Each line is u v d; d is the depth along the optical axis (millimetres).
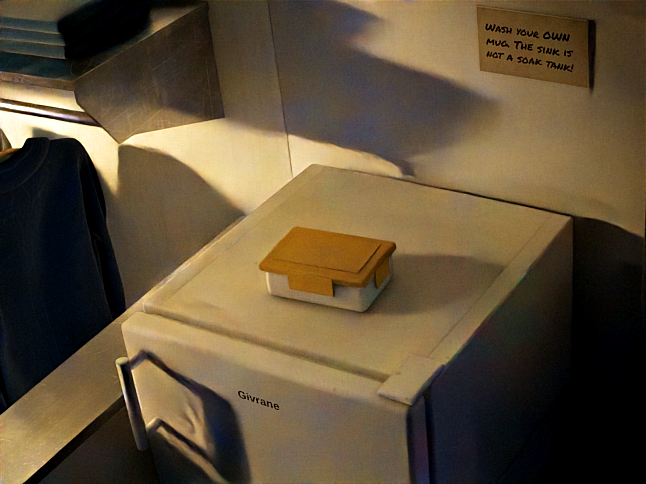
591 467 2484
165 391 2086
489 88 2114
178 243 2839
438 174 2290
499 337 1975
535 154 2137
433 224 2164
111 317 2925
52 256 2732
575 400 2408
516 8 1989
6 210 2560
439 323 1922
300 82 2355
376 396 1805
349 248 2004
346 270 1952
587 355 2326
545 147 2116
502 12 2002
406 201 2242
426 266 2058
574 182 2122
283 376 1886
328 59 2283
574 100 2027
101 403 2188
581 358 2339
